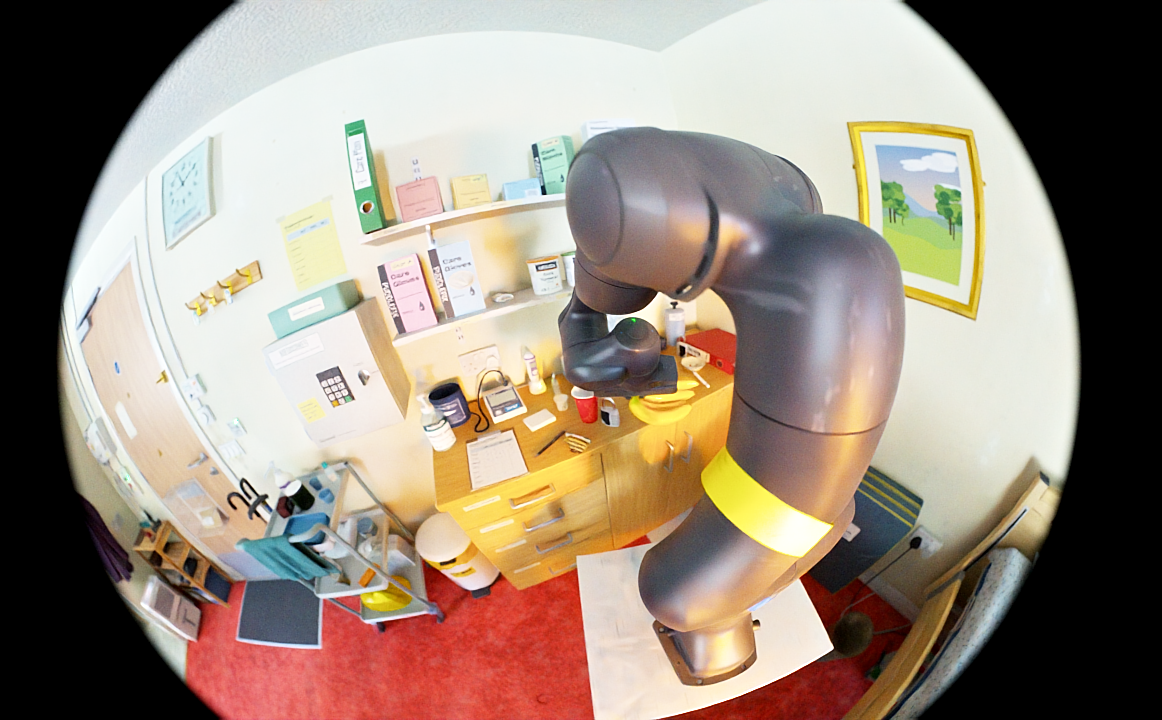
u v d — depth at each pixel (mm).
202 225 396
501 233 911
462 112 676
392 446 1033
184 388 500
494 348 1030
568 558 989
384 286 676
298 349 563
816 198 144
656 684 261
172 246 324
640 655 321
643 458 893
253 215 509
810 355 104
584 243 157
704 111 803
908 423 527
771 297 116
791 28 266
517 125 764
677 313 1176
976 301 238
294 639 594
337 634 729
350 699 404
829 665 375
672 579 179
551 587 1084
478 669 704
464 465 766
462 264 750
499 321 1031
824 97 384
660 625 363
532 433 862
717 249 114
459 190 650
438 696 552
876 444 103
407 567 1067
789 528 129
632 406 724
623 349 460
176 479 514
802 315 103
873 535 528
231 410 666
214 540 676
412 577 1017
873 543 521
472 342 1020
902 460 548
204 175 305
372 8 217
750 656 255
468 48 549
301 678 390
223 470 674
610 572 496
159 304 356
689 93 799
